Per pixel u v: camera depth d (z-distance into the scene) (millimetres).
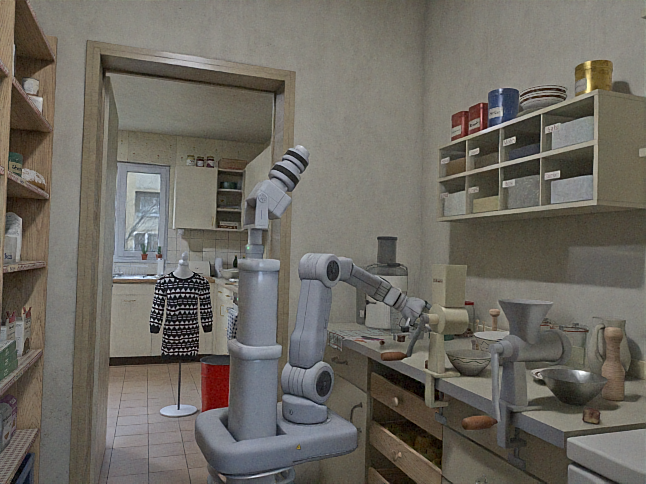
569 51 1708
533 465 1088
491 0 2114
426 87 2589
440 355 1363
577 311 1639
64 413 2039
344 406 2104
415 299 1722
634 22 1481
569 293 1672
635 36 1477
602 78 1447
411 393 1615
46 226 2007
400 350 1743
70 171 2062
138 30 2159
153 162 5789
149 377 4703
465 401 1240
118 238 5740
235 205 6082
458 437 1347
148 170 5839
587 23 1642
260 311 1287
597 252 1574
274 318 1308
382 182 2527
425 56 2609
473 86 2211
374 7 2530
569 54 1708
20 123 1886
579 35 1671
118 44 2132
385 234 2527
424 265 2546
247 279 1299
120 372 4866
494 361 1072
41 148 2006
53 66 2025
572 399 1119
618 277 1502
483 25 2159
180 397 4082
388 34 2553
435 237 2458
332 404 2236
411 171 2582
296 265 2371
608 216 1541
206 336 5383
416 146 2594
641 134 1420
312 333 1373
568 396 1118
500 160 1745
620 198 1389
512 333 1106
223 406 3191
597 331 1368
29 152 1992
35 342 1987
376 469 1891
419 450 1628
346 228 2458
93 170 2080
